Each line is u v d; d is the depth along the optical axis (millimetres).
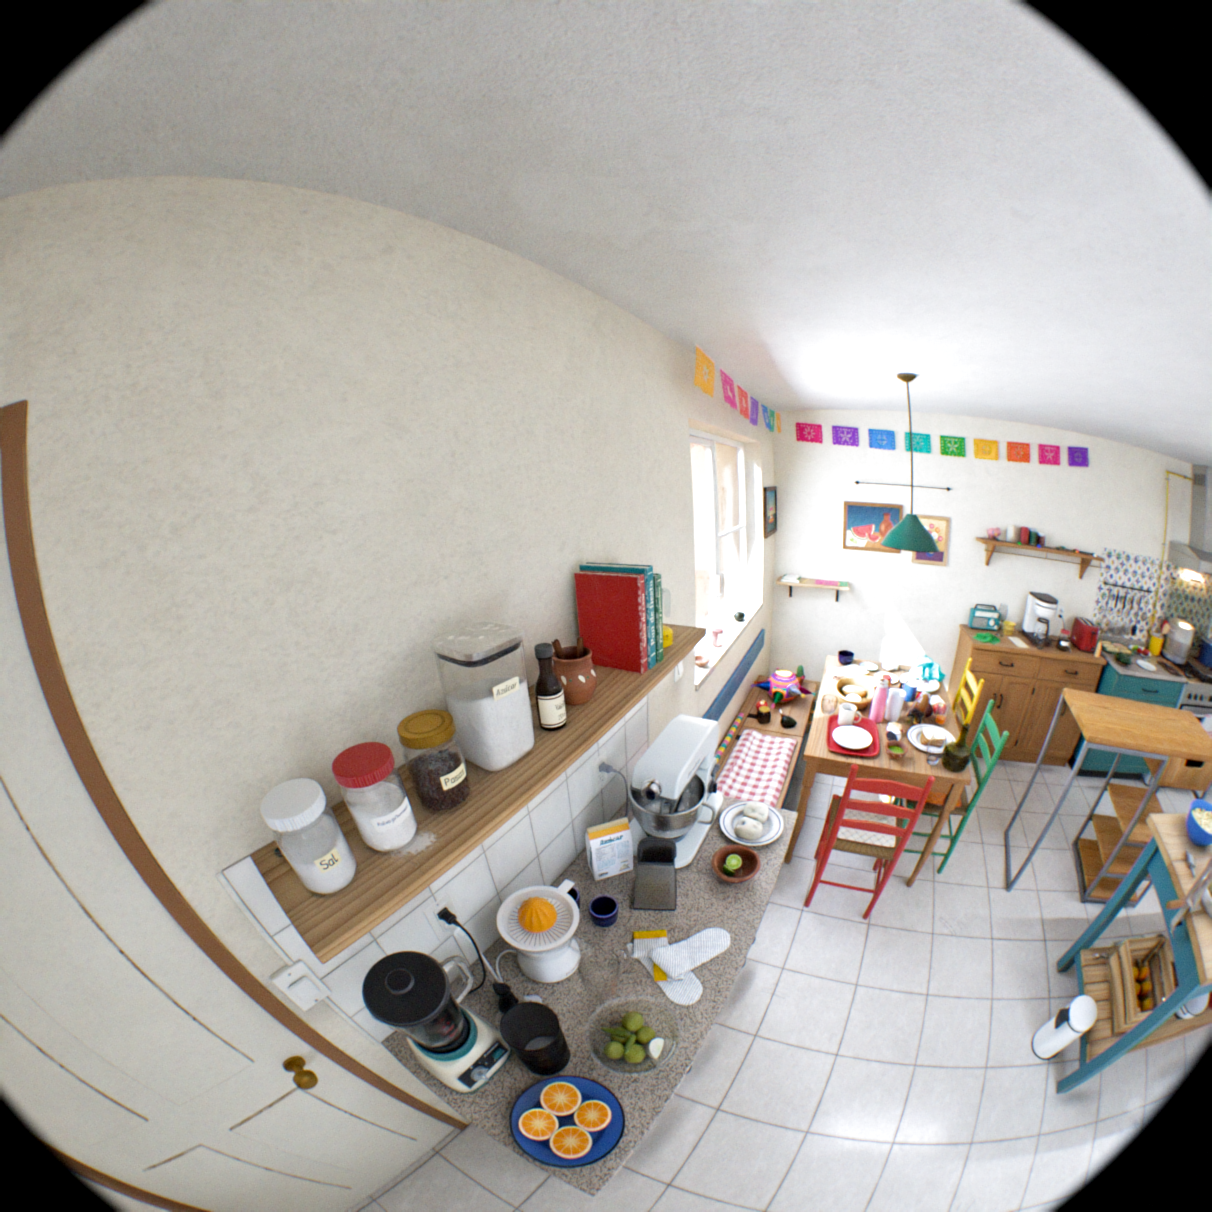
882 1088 655
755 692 2861
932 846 1426
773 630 3397
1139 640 1446
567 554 968
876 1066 758
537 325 786
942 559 2452
